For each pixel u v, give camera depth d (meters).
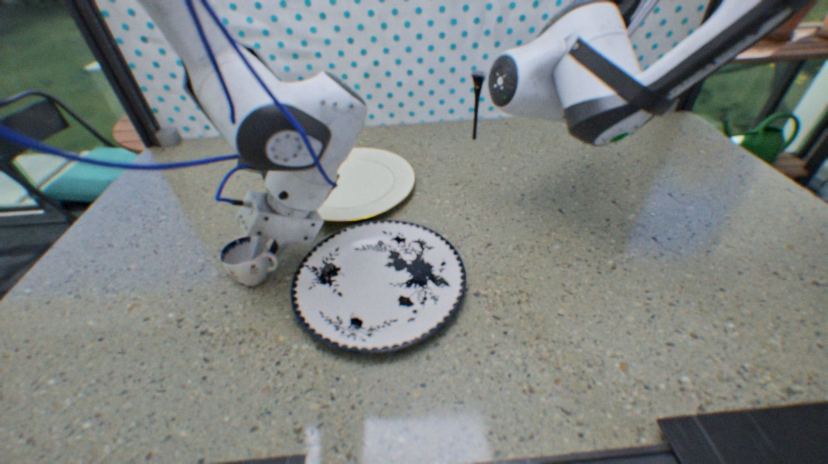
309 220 0.579
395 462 0.411
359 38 0.887
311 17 0.851
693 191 0.762
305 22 0.857
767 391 0.456
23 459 0.426
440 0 0.850
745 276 0.591
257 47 0.882
